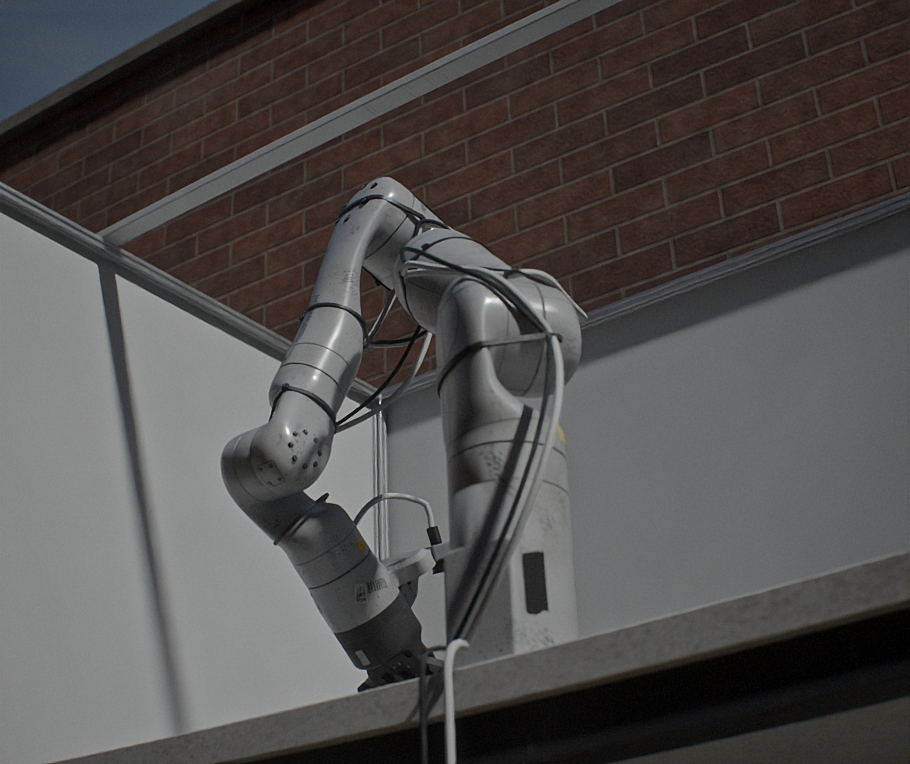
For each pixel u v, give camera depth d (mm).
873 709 1148
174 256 3680
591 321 2751
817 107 2775
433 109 3349
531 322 1232
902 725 1198
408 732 1132
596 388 2717
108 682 2249
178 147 3828
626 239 2921
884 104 2694
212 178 2370
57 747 2132
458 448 1204
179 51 3981
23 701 2109
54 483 2282
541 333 1227
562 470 1202
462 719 1107
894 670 925
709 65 2955
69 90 4158
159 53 4015
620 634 1042
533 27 2076
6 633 2122
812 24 2847
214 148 3742
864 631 947
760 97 2858
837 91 2762
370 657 1482
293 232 3465
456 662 1131
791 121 2798
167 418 2526
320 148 3515
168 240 3715
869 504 2326
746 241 2763
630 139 3002
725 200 2822
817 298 2508
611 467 2640
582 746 1040
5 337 2287
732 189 2821
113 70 4067
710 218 2827
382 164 3378
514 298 1244
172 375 2566
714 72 2941
